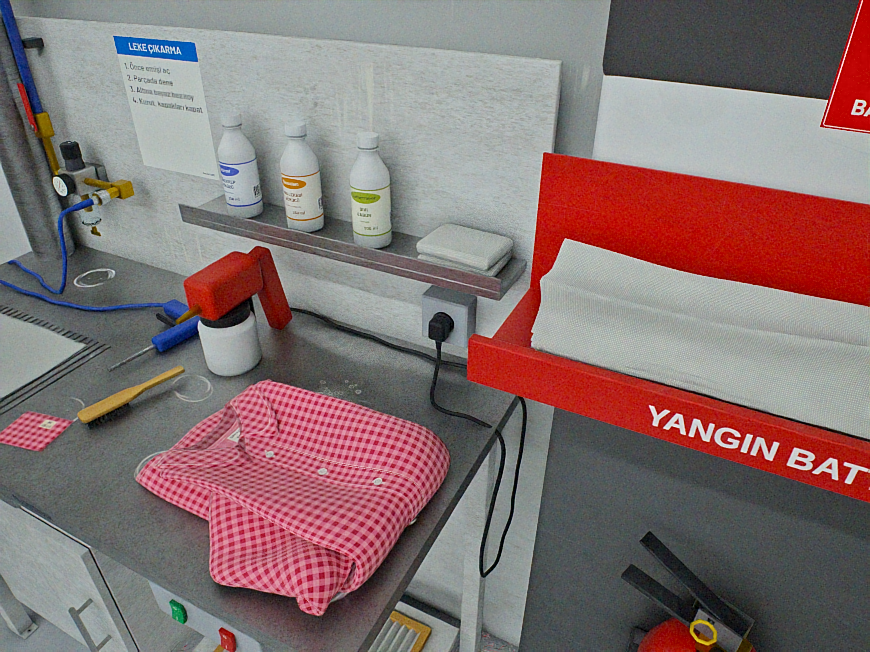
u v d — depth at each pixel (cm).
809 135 49.5
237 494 74.8
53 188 134.9
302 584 65.3
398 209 100.3
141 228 133.0
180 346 111.8
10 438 91.0
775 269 55.2
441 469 82.6
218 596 70.2
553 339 54.1
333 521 70.9
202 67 104.1
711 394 48.7
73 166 124.0
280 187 109.4
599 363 52.3
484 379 54.7
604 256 54.6
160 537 76.9
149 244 134.5
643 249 59.9
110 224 137.4
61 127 128.8
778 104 49.4
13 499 84.7
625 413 49.7
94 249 144.6
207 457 83.6
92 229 132.9
